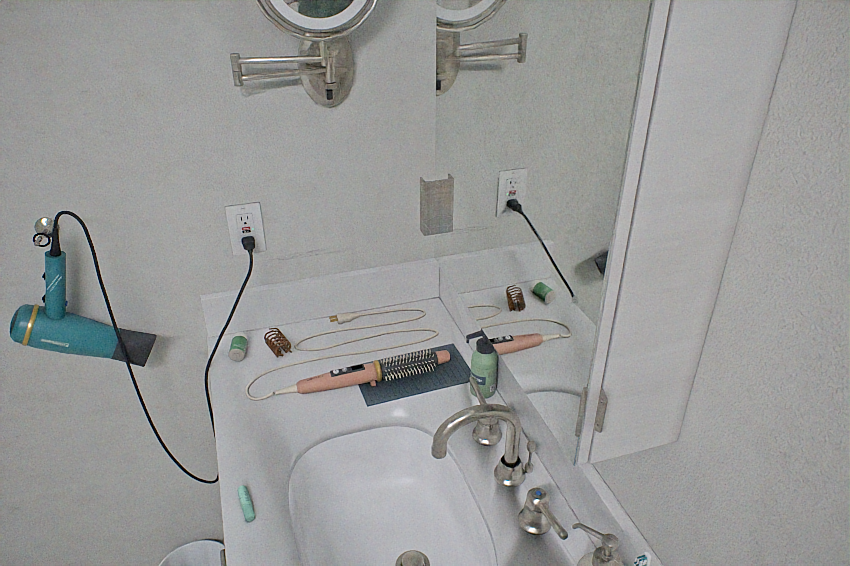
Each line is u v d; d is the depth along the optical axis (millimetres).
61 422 1504
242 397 1324
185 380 1550
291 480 1203
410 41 1315
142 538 1755
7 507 1575
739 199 647
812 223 578
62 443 1533
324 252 1493
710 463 767
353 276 1524
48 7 1102
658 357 728
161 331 1467
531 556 1023
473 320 1415
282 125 1321
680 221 638
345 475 1316
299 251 1473
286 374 1383
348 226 1479
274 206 1402
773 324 640
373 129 1383
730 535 753
